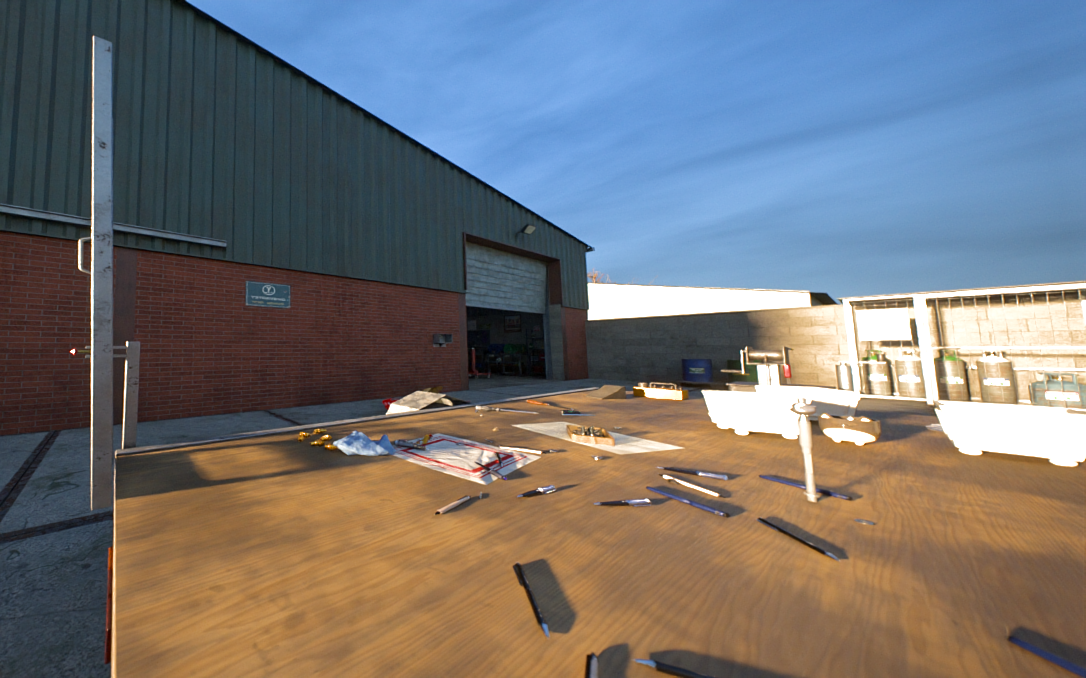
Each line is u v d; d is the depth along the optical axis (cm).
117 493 77.1
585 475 88.4
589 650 37.0
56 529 133.4
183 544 57.0
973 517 66.5
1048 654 35.8
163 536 59.4
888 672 34.6
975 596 45.2
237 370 382.3
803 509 69.8
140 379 332.1
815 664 35.4
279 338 411.6
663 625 40.4
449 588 46.6
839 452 108.4
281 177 426.9
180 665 35.2
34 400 289.8
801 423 74.7
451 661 35.7
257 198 408.2
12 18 296.1
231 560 52.7
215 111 388.0
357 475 88.2
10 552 118.3
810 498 73.5
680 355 697.6
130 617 41.5
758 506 71.1
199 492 77.7
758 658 36.1
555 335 789.4
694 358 680.6
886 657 36.2
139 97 344.9
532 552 54.9
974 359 417.8
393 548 55.9
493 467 94.1
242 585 47.2
